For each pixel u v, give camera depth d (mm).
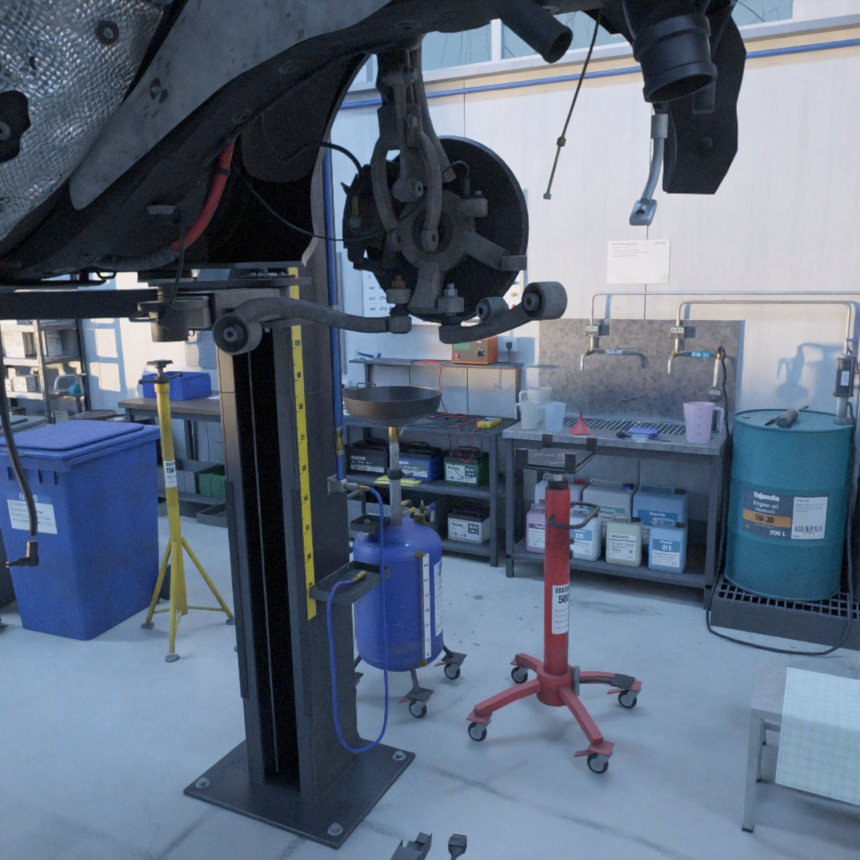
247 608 2736
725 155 1374
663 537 4359
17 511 3993
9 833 2678
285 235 1801
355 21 1086
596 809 2734
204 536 5599
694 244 4506
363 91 5176
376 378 5616
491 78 4837
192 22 1191
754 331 4454
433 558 3295
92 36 1159
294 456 2517
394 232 1387
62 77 1165
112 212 1358
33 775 2983
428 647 3340
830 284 4242
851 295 4208
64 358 6974
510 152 4874
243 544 2686
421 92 1371
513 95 4798
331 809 2732
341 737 2656
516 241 1420
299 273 2451
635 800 2775
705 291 4529
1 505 4027
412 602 3262
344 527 2797
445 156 1411
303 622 2629
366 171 1478
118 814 2760
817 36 4051
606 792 2820
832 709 2496
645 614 4224
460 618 4223
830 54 4041
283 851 2569
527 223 1415
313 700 2701
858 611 3875
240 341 1556
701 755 3018
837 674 3579
